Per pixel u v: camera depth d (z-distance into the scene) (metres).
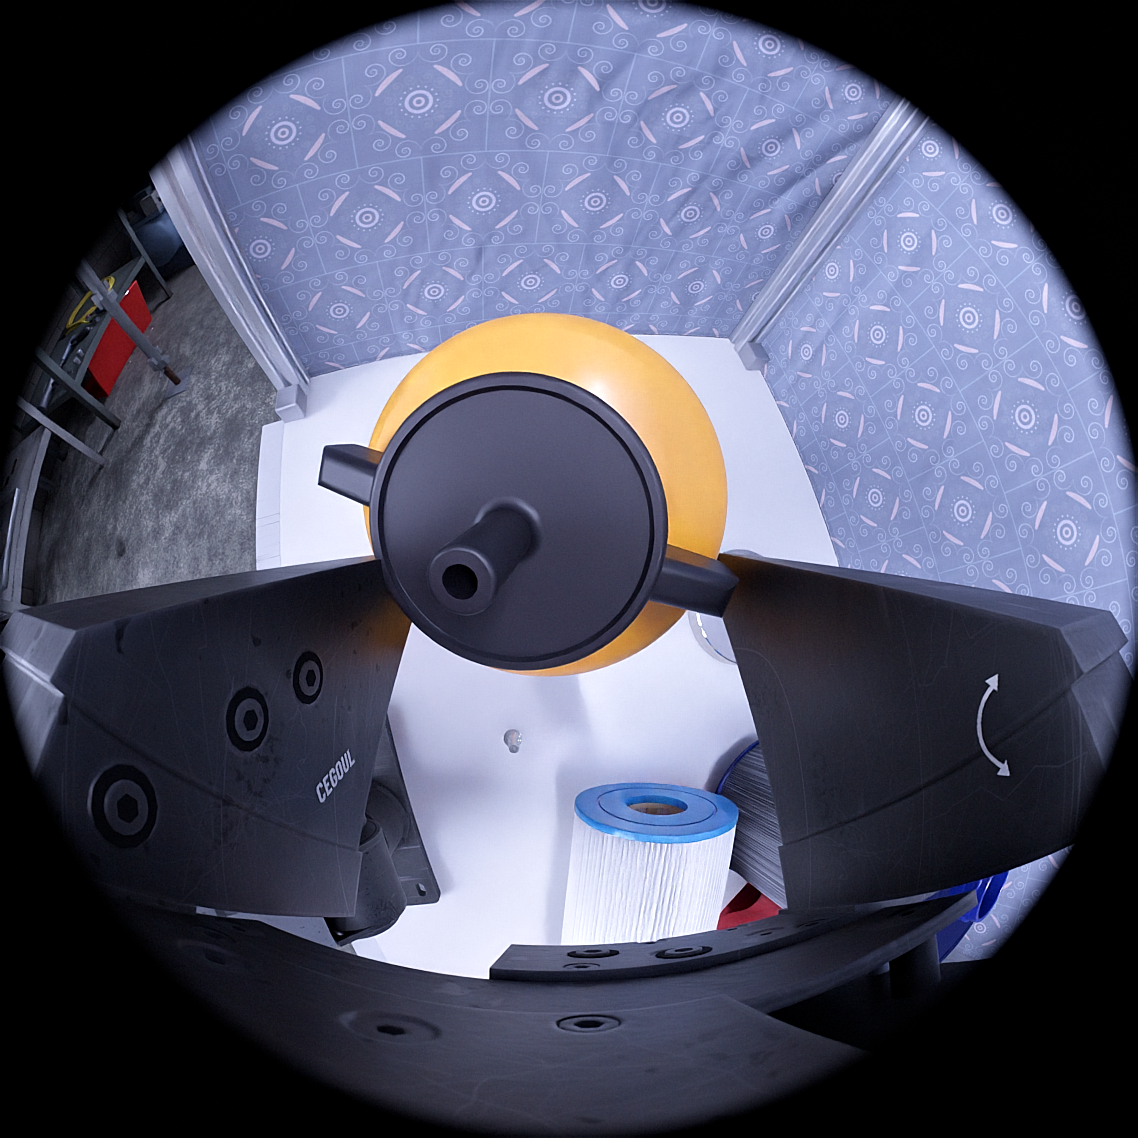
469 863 0.285
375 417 0.366
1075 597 0.137
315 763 0.050
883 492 0.333
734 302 0.404
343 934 0.136
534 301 0.363
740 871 0.251
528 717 0.326
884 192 0.189
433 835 0.287
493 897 0.279
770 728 0.072
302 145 0.129
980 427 0.206
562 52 0.112
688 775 0.334
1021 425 0.166
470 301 0.342
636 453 0.071
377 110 0.127
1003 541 0.206
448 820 0.293
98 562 0.883
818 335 0.355
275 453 0.343
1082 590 0.131
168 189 0.087
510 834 0.298
